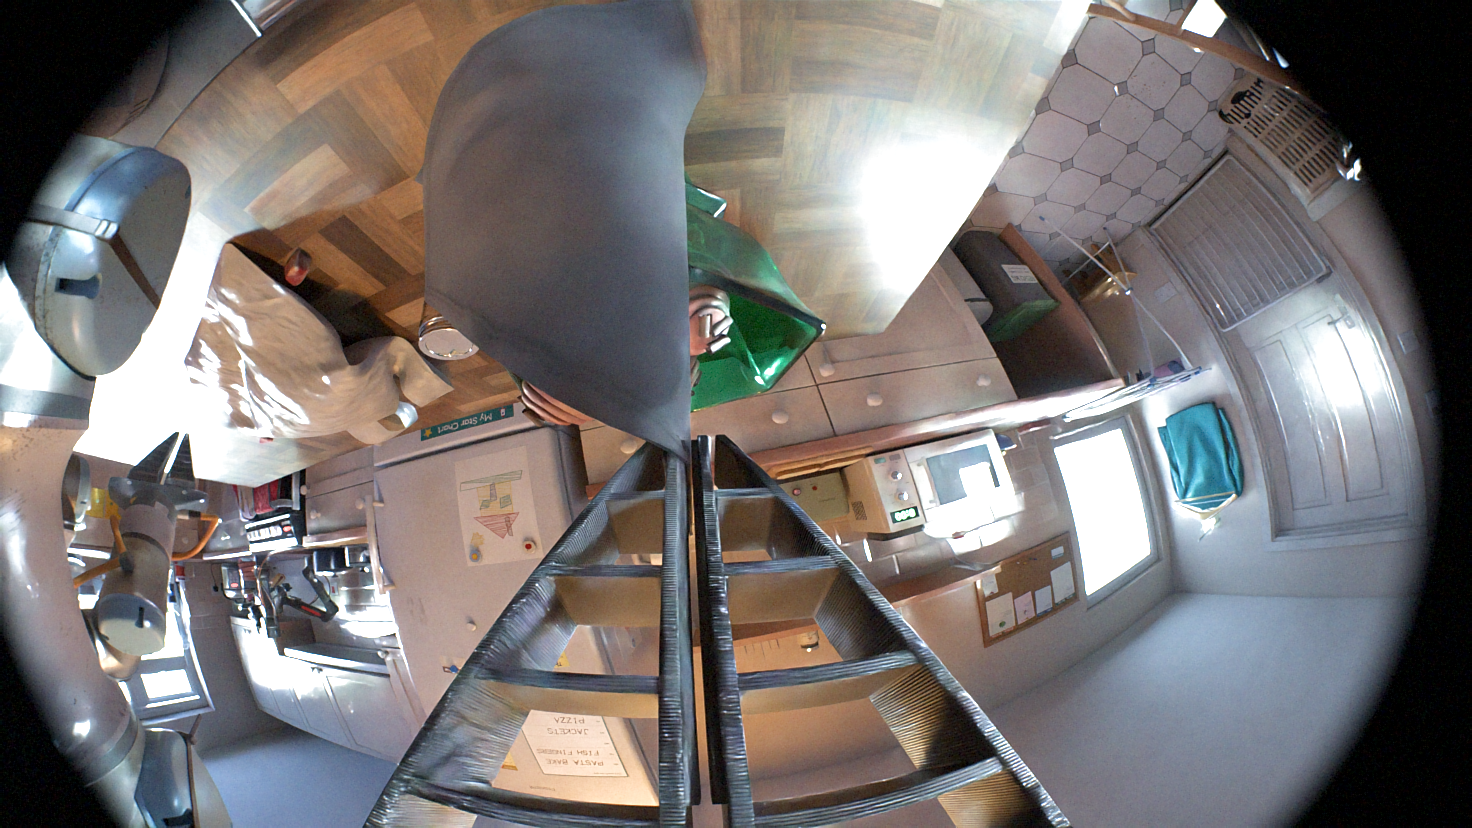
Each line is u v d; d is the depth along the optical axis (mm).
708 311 162
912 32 95
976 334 933
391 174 158
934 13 71
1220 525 809
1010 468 1382
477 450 829
